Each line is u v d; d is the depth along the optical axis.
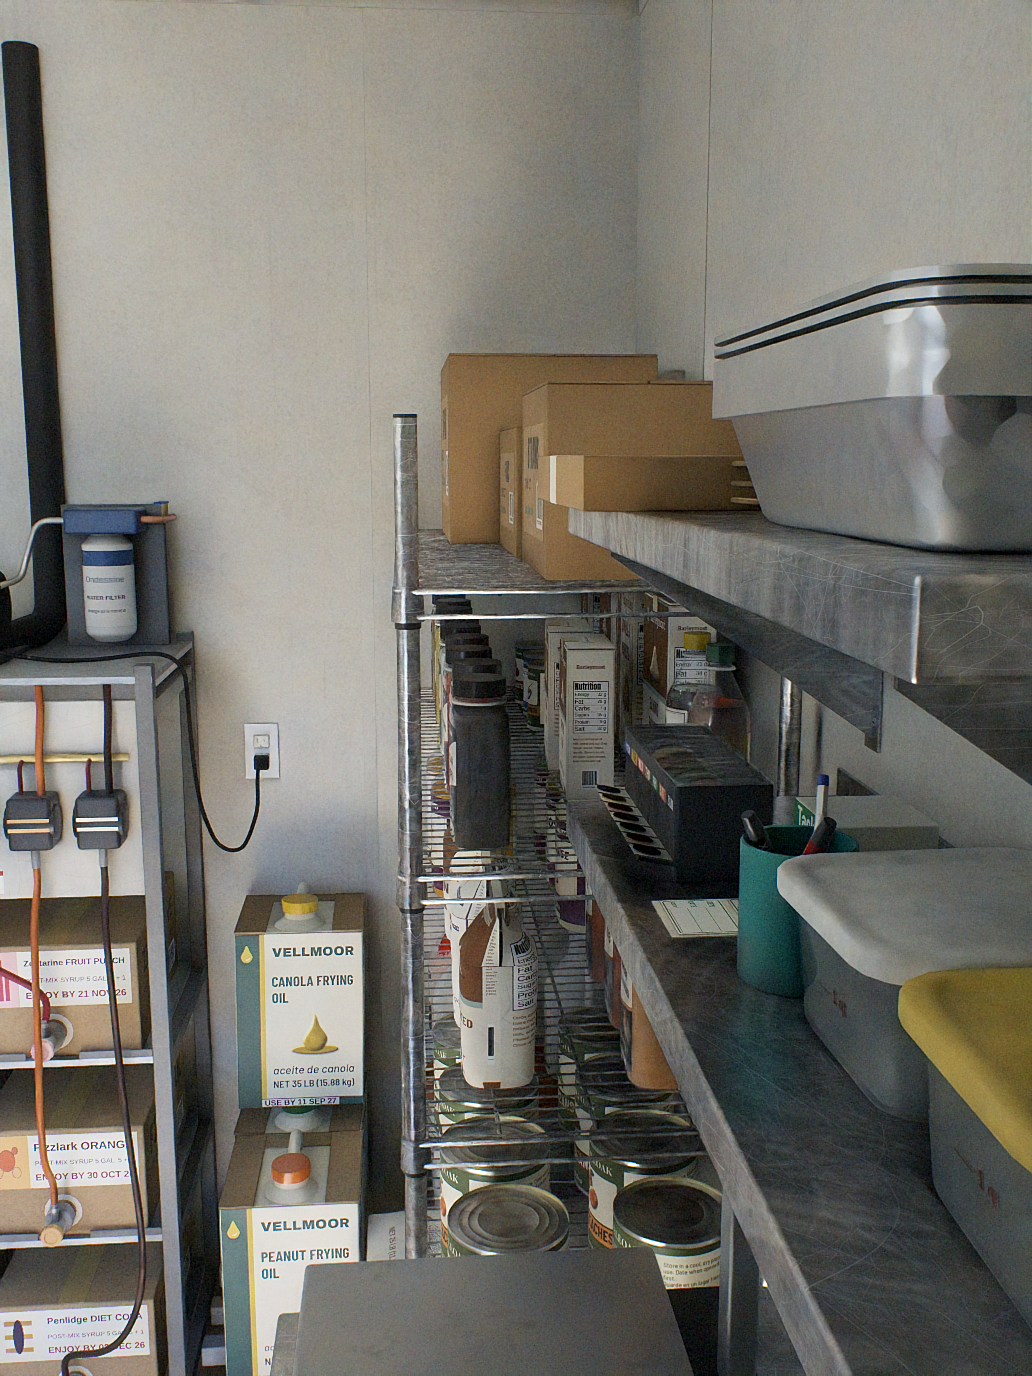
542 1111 2.445
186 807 2.620
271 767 2.657
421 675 2.657
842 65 1.366
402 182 2.491
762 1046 0.802
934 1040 0.584
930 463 0.506
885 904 0.761
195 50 2.420
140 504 2.465
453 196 2.504
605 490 0.936
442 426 2.410
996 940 0.704
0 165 2.425
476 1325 1.296
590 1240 1.878
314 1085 2.508
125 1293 2.371
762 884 0.872
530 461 1.644
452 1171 1.801
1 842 2.190
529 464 1.657
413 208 2.501
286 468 2.563
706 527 0.734
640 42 2.481
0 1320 2.335
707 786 1.097
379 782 2.687
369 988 2.759
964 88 1.074
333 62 2.444
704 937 0.984
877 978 0.680
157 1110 2.282
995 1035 0.588
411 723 1.415
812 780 1.502
